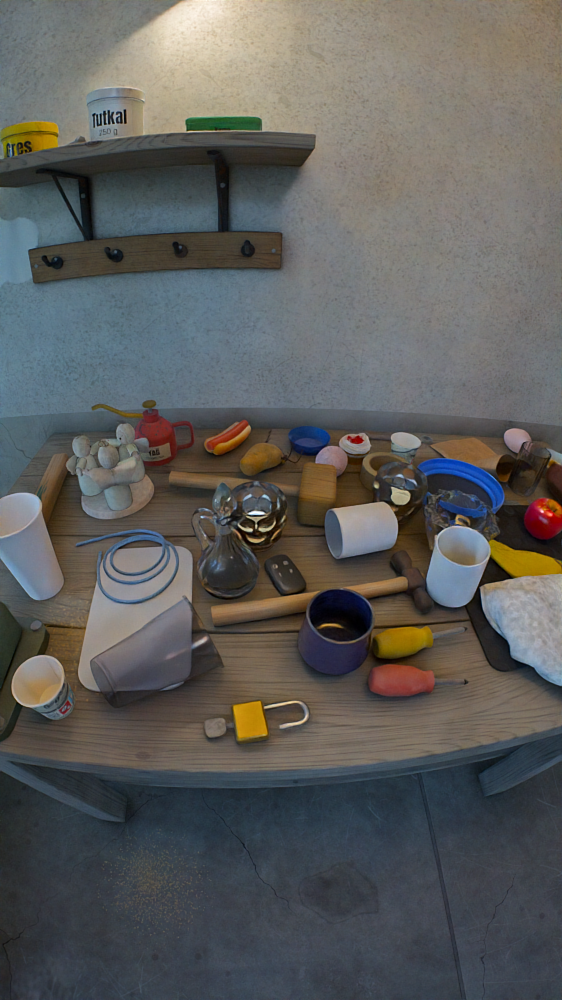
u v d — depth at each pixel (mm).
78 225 553
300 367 821
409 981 598
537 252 658
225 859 851
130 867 802
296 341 783
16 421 835
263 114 496
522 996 521
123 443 660
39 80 397
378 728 403
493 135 512
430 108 488
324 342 788
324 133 523
